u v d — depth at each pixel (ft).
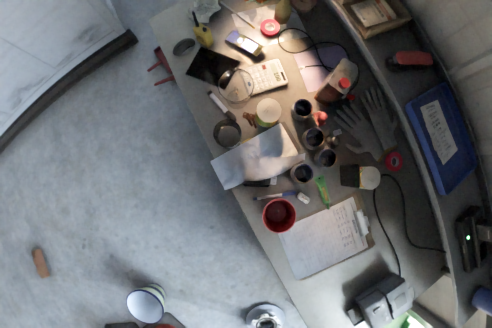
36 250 5.577
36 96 5.307
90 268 5.839
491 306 1.421
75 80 5.987
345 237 2.941
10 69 3.774
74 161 5.939
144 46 6.041
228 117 2.956
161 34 3.041
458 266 1.832
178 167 5.935
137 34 6.055
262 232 2.957
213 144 2.991
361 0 1.892
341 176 2.921
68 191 5.911
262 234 2.956
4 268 5.804
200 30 2.674
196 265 5.855
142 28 6.062
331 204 2.958
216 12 3.051
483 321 1.969
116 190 5.915
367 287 2.928
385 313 2.531
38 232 5.866
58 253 5.848
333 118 2.979
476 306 1.671
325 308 2.920
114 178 5.925
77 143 5.955
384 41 1.905
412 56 1.705
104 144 5.954
